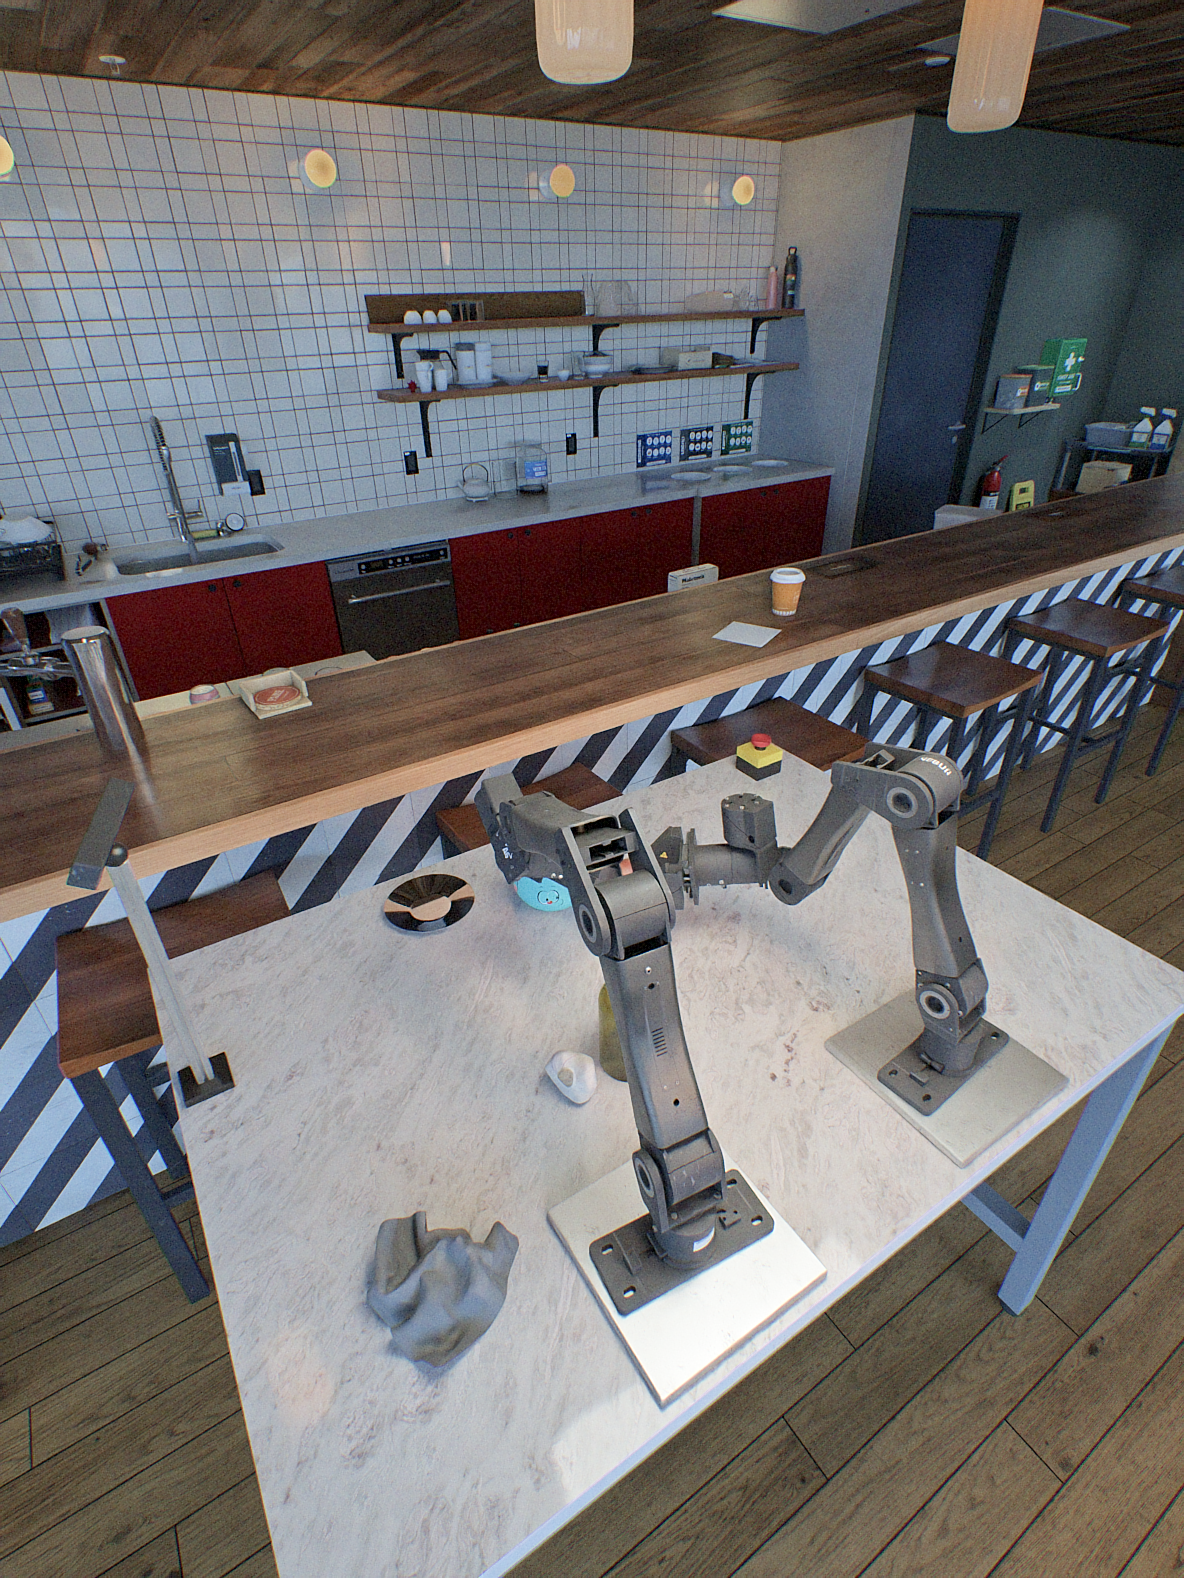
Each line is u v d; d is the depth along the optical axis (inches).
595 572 171.56
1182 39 113.27
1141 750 140.37
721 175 174.55
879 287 170.13
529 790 78.01
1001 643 117.18
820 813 39.51
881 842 57.70
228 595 133.77
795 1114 38.72
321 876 71.43
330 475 157.63
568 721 60.56
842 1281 32.13
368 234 143.66
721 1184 31.28
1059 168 180.07
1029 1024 43.12
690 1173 30.14
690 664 69.37
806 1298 31.61
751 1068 41.09
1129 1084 48.75
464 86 127.80
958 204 168.86
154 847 47.56
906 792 34.84
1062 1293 64.90
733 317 177.85
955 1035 37.66
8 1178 67.53
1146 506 114.94
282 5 91.15
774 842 45.04
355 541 142.88
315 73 118.17
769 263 190.30
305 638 143.87
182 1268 63.31
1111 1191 72.12
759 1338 30.44
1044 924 49.86
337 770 54.95
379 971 47.71
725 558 188.02
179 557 144.00
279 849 68.03
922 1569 51.09
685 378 177.91
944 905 36.92
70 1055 50.77
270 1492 26.83
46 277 123.16
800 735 86.23
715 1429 57.67
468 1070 41.40
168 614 130.08
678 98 138.88
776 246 188.85
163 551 142.43
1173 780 131.61
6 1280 67.73
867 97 142.53
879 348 174.33
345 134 135.62
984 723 122.66
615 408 184.79
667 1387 28.74
